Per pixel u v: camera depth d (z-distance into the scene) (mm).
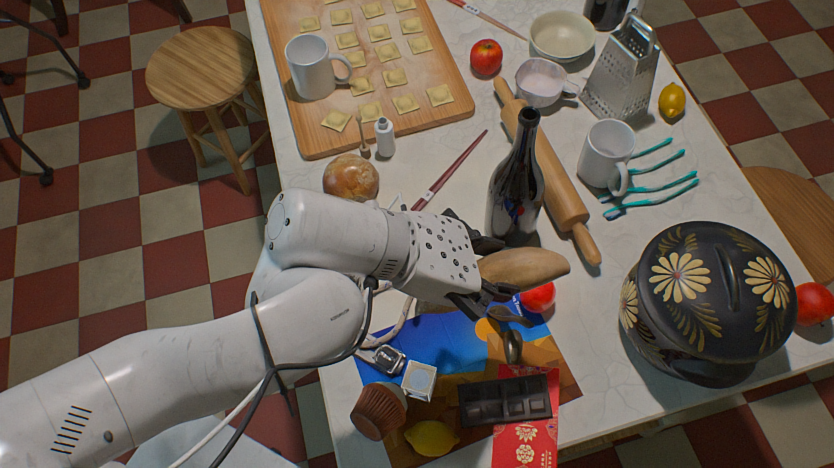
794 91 2227
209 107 1679
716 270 801
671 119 1147
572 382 905
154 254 1959
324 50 1142
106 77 2350
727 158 1099
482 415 875
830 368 1720
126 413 456
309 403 1710
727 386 818
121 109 2267
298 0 1308
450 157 1116
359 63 1207
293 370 490
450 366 922
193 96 1682
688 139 1123
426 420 851
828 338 929
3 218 2042
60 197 2078
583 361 921
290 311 496
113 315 1857
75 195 2081
